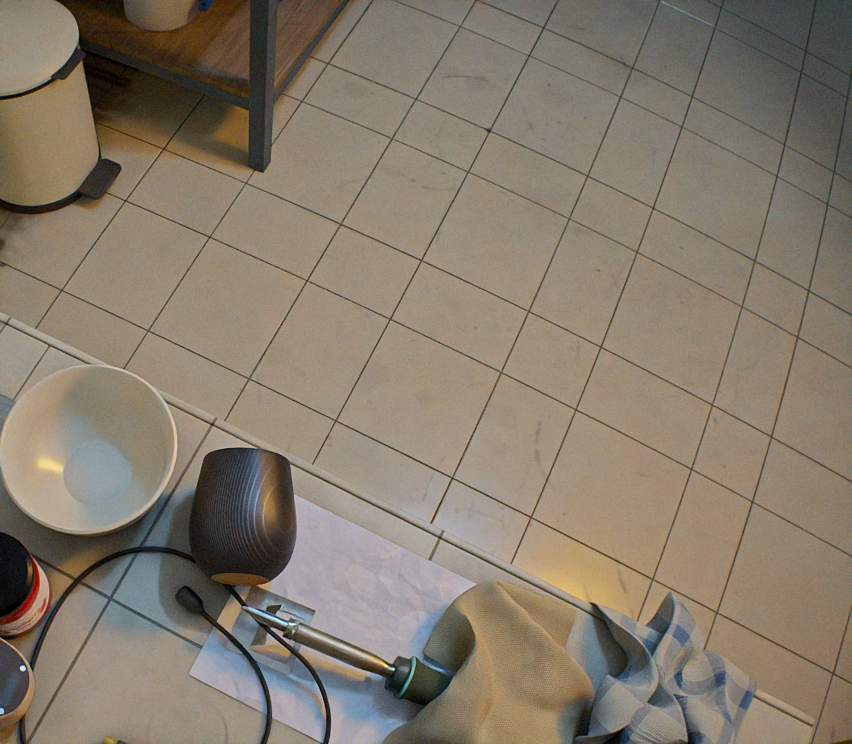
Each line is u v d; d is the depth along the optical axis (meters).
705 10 2.204
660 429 1.784
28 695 0.670
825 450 1.775
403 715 0.725
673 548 1.702
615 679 0.687
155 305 1.861
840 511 1.730
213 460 0.723
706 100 2.087
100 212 1.936
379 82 2.069
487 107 2.051
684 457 1.765
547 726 0.700
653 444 1.773
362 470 1.748
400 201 1.954
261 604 0.753
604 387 1.813
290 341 1.836
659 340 1.852
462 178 1.978
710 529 1.715
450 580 0.762
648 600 1.668
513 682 0.712
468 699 0.685
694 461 1.764
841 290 1.909
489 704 0.694
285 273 1.889
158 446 0.772
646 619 1.656
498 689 0.709
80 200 1.947
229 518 0.695
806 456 1.770
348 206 1.947
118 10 1.849
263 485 0.706
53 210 1.932
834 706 1.597
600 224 1.946
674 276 1.906
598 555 1.697
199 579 0.762
